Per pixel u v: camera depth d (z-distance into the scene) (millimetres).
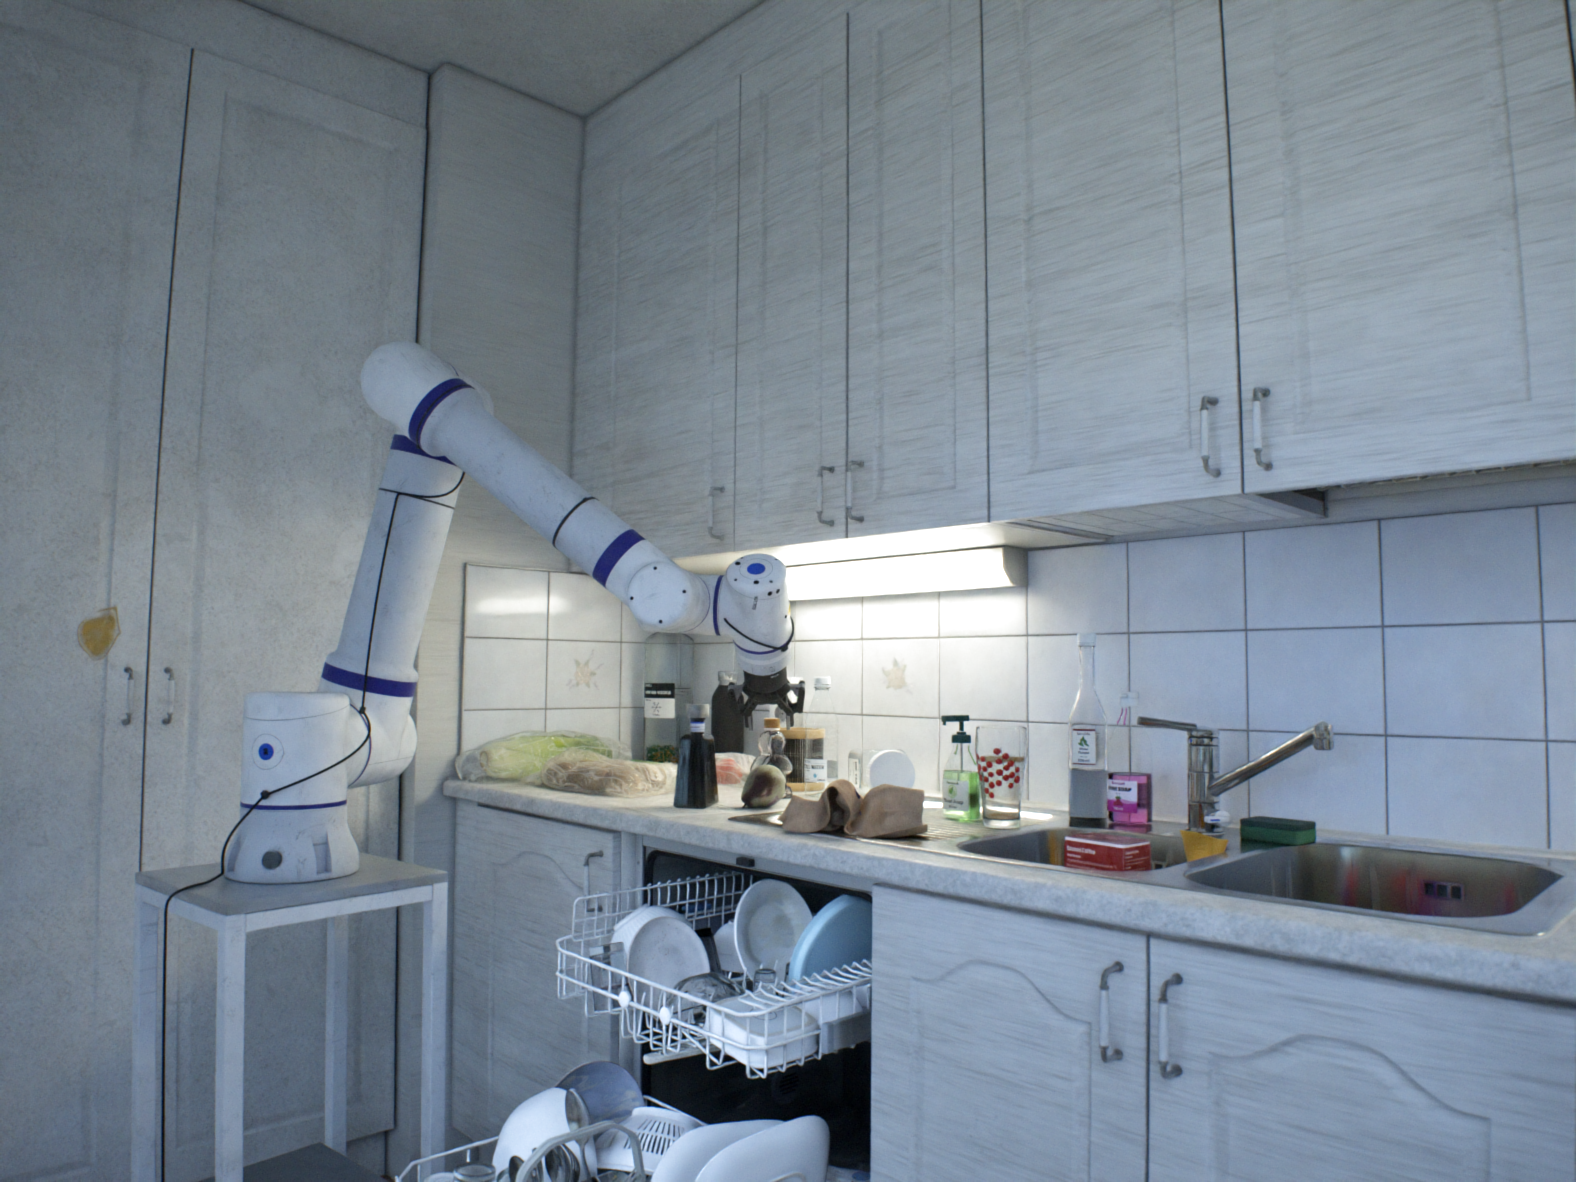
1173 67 1463
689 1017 1526
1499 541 1423
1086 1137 1173
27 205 1819
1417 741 1484
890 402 1806
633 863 1877
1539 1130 860
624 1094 1766
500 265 2421
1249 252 1369
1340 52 1292
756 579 1689
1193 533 1756
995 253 1665
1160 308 1457
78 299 1874
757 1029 1386
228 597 2037
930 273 1759
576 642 2508
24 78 1818
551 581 2469
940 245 1746
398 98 2337
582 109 2559
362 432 2240
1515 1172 870
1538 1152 859
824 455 1912
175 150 1998
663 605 1577
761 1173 1342
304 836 1590
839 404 1893
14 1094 1738
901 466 1780
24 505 1803
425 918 1675
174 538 1974
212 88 2048
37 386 1824
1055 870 1261
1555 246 1115
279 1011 2059
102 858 1860
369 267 2265
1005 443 1632
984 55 1701
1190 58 1440
